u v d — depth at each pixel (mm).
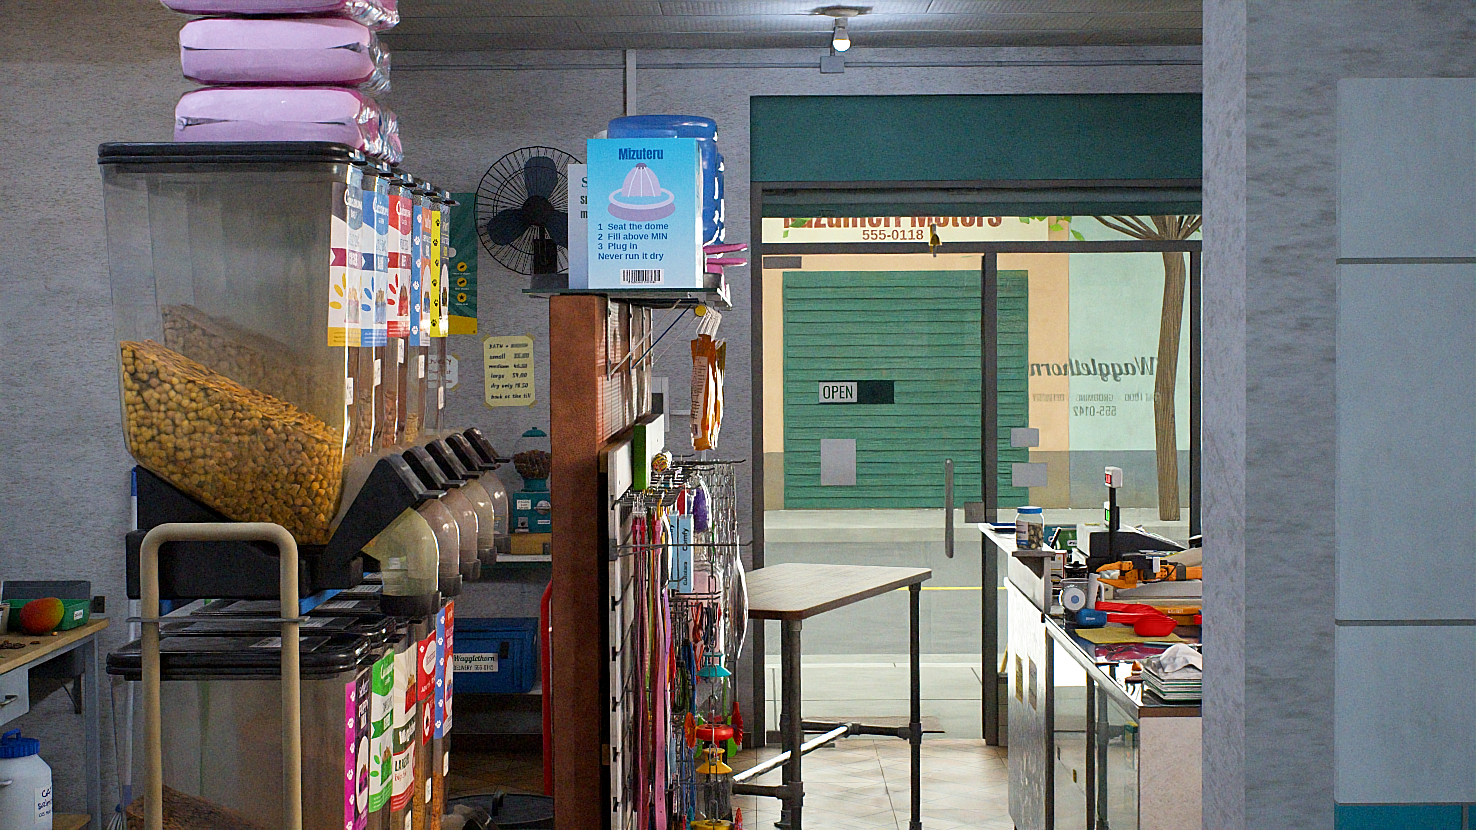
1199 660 5073
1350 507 1220
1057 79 9344
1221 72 1286
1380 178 1213
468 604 9445
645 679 4484
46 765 6832
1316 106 1222
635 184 4780
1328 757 1235
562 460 4419
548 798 5623
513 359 9403
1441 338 1216
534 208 9015
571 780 4442
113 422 7381
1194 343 9430
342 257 3119
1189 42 9258
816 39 9093
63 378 7377
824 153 9407
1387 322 1216
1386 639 1222
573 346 4410
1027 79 9344
